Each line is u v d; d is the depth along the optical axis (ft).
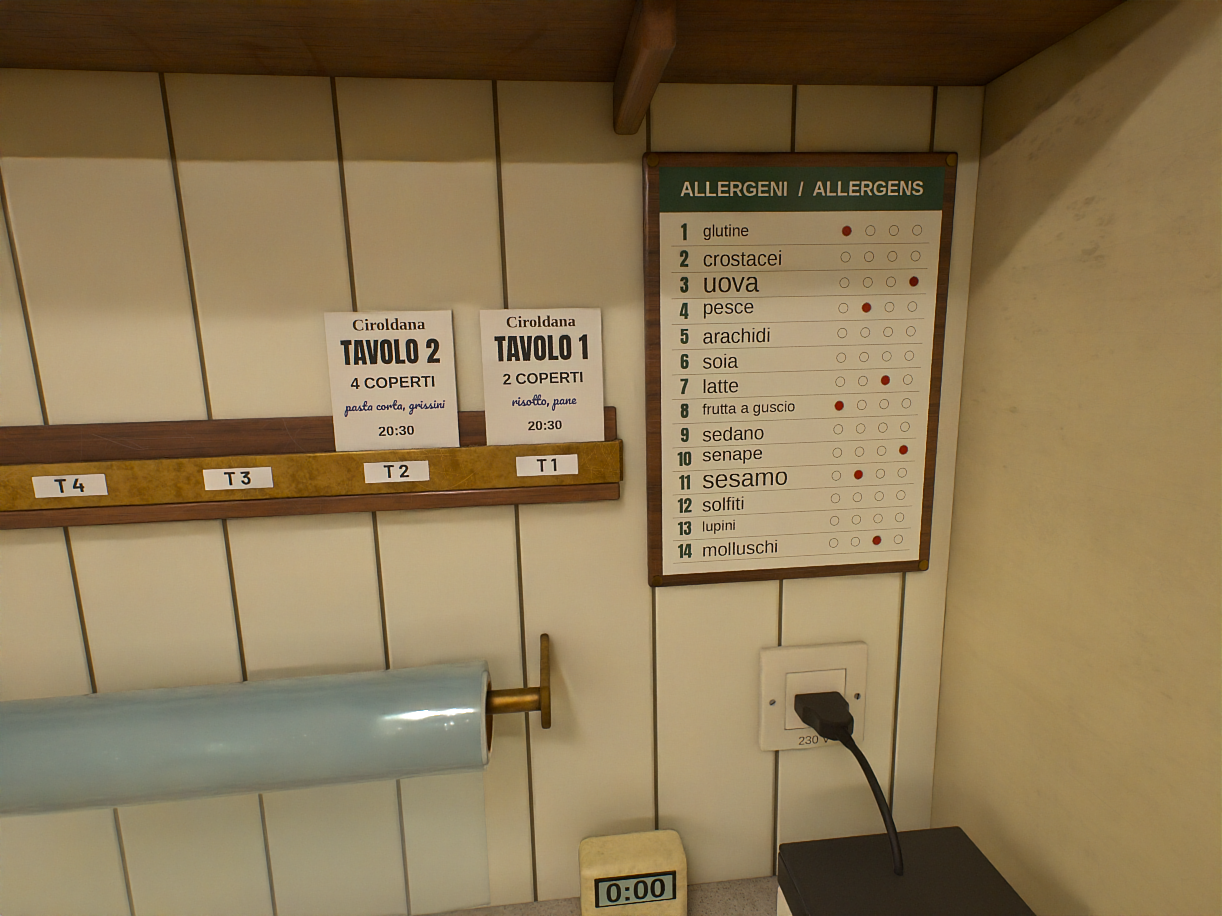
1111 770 1.123
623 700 1.519
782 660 1.514
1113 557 1.099
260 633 1.400
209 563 1.363
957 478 1.501
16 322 1.245
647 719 1.535
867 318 1.390
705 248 1.328
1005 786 1.389
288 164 1.245
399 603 1.421
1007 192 1.308
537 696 1.257
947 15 1.046
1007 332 1.322
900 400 1.431
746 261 1.342
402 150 1.261
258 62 1.152
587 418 1.367
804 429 1.420
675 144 1.312
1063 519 1.200
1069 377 1.173
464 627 1.446
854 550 1.484
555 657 1.482
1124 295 1.058
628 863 1.396
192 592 1.370
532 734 1.510
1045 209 1.213
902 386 1.426
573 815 1.559
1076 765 1.197
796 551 1.469
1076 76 1.136
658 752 1.553
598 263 1.337
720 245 1.330
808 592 1.520
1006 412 1.334
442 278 1.310
